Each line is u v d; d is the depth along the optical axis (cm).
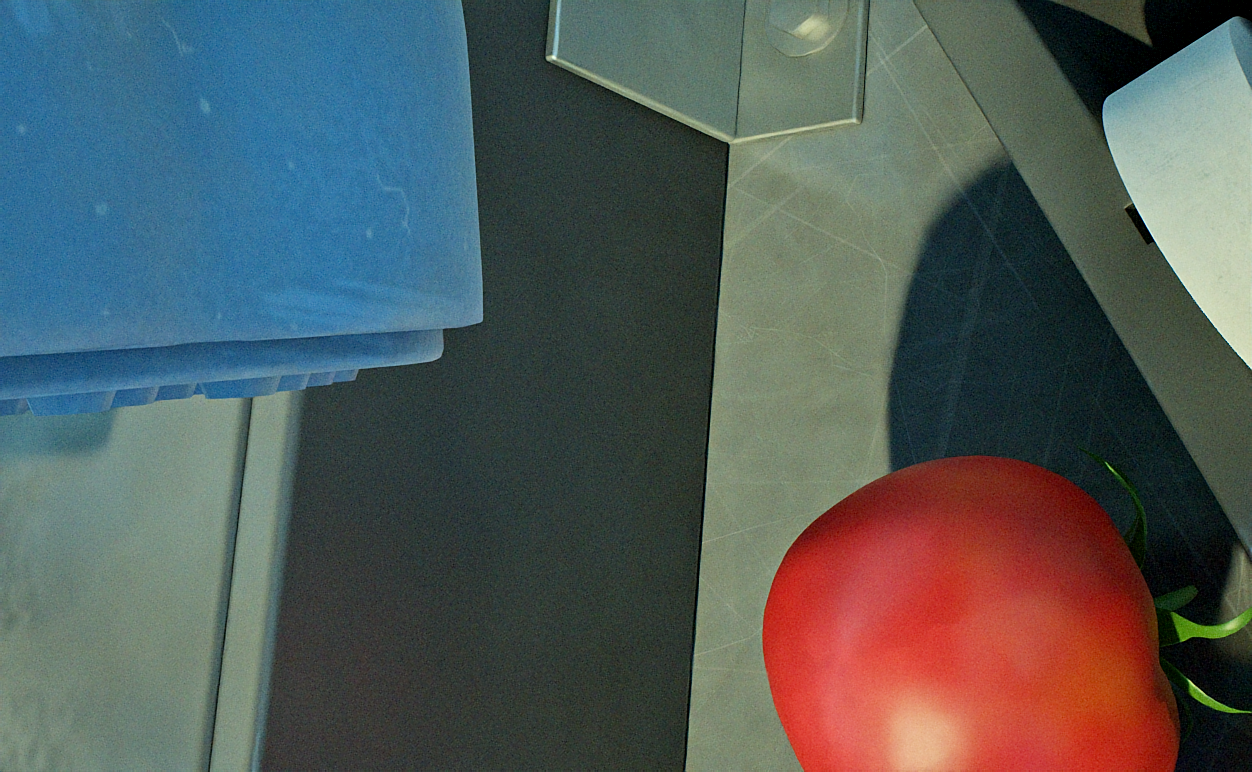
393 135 6.6
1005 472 26.9
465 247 7.0
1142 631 25.5
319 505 30.3
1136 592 25.7
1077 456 31.4
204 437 31.6
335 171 6.4
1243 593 28.9
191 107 6.0
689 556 36.5
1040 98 27.6
